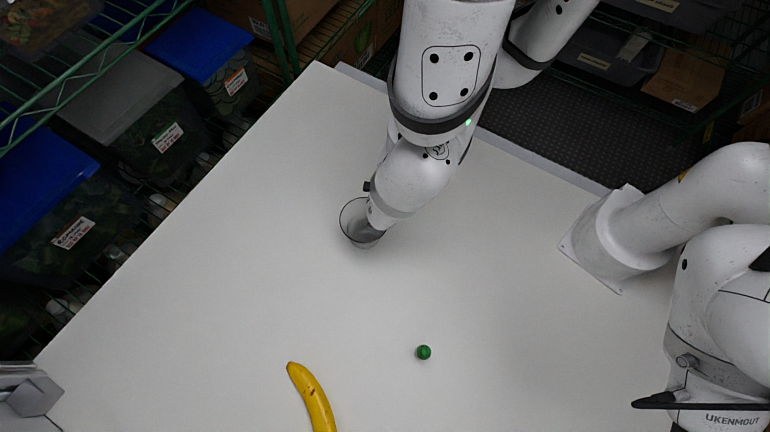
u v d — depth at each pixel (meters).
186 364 0.518
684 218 0.418
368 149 0.675
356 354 0.528
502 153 0.678
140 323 0.540
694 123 1.736
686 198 0.405
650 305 0.566
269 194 0.633
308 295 0.562
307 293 0.563
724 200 0.372
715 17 1.236
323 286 0.568
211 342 0.531
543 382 0.518
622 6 1.353
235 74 0.899
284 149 0.672
